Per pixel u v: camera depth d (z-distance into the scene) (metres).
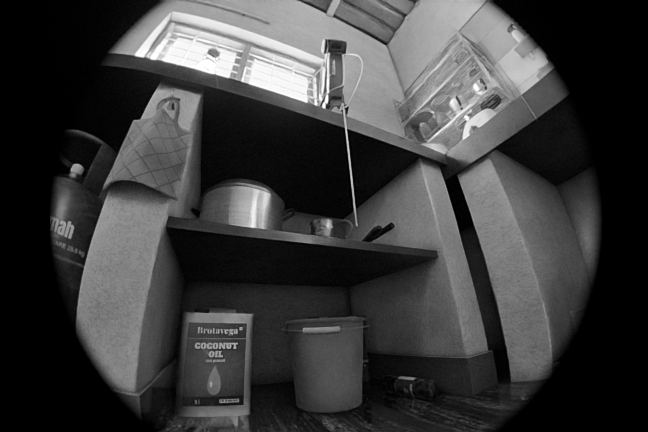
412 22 2.398
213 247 0.566
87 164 0.796
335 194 1.105
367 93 2.072
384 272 0.908
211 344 0.561
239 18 1.779
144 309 0.358
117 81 0.522
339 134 0.765
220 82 0.581
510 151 0.855
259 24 1.854
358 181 1.016
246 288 0.989
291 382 0.893
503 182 0.742
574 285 0.738
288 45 1.885
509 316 0.643
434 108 1.816
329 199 1.146
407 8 2.407
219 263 0.698
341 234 1.314
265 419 0.494
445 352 0.659
